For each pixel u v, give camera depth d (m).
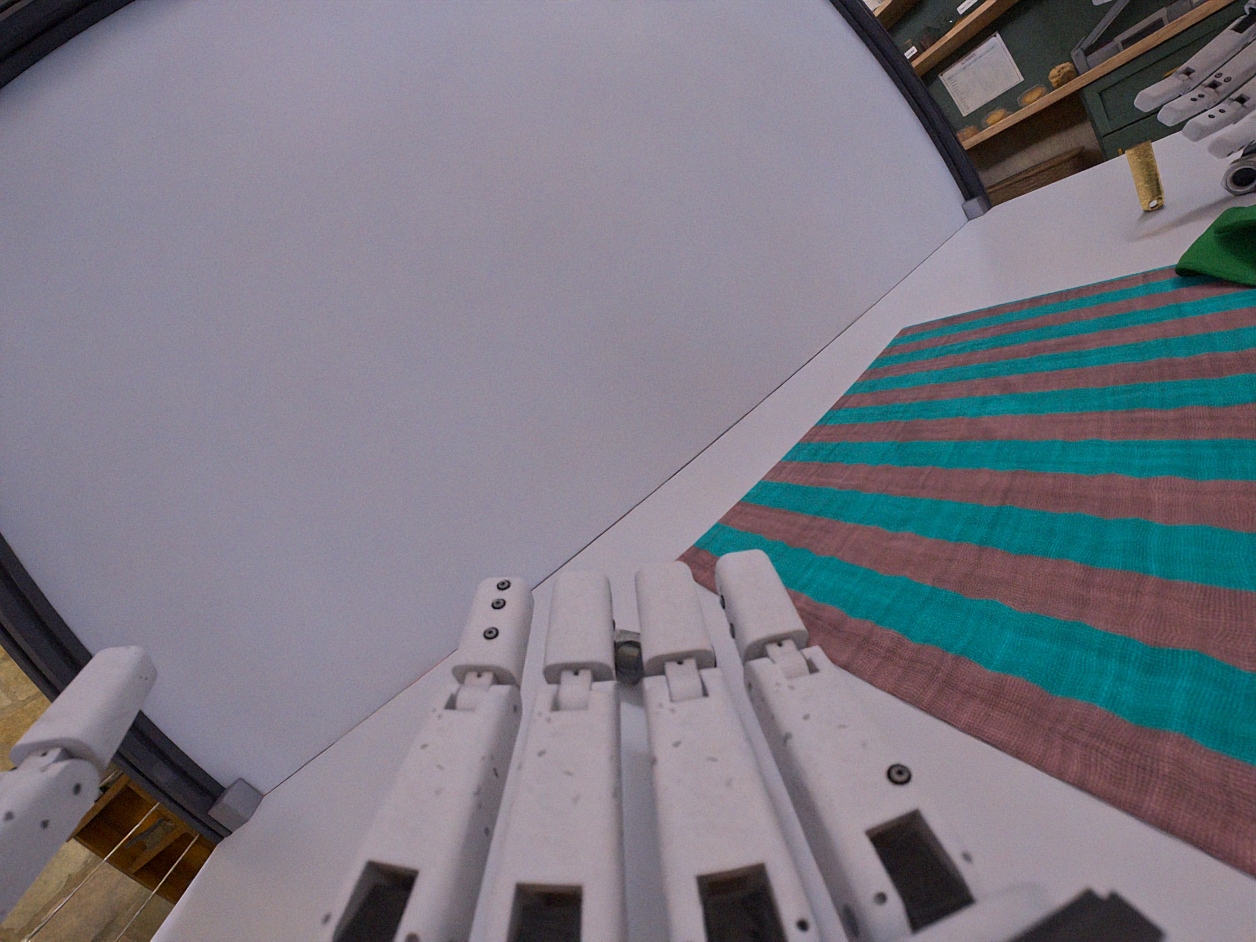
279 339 0.231
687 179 0.327
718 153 0.334
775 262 0.362
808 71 0.368
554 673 0.070
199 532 0.213
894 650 0.088
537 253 0.293
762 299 0.360
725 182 0.339
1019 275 0.206
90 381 0.158
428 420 0.280
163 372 0.190
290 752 0.243
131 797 0.575
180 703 0.200
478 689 0.064
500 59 0.254
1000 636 0.067
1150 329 0.080
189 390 0.202
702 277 0.339
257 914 0.089
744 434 0.320
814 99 0.372
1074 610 0.055
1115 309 0.103
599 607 0.082
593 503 0.325
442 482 0.287
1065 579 0.062
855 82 0.398
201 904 0.106
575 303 0.307
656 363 0.332
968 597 0.083
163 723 0.191
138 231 0.160
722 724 0.051
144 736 0.172
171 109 0.148
